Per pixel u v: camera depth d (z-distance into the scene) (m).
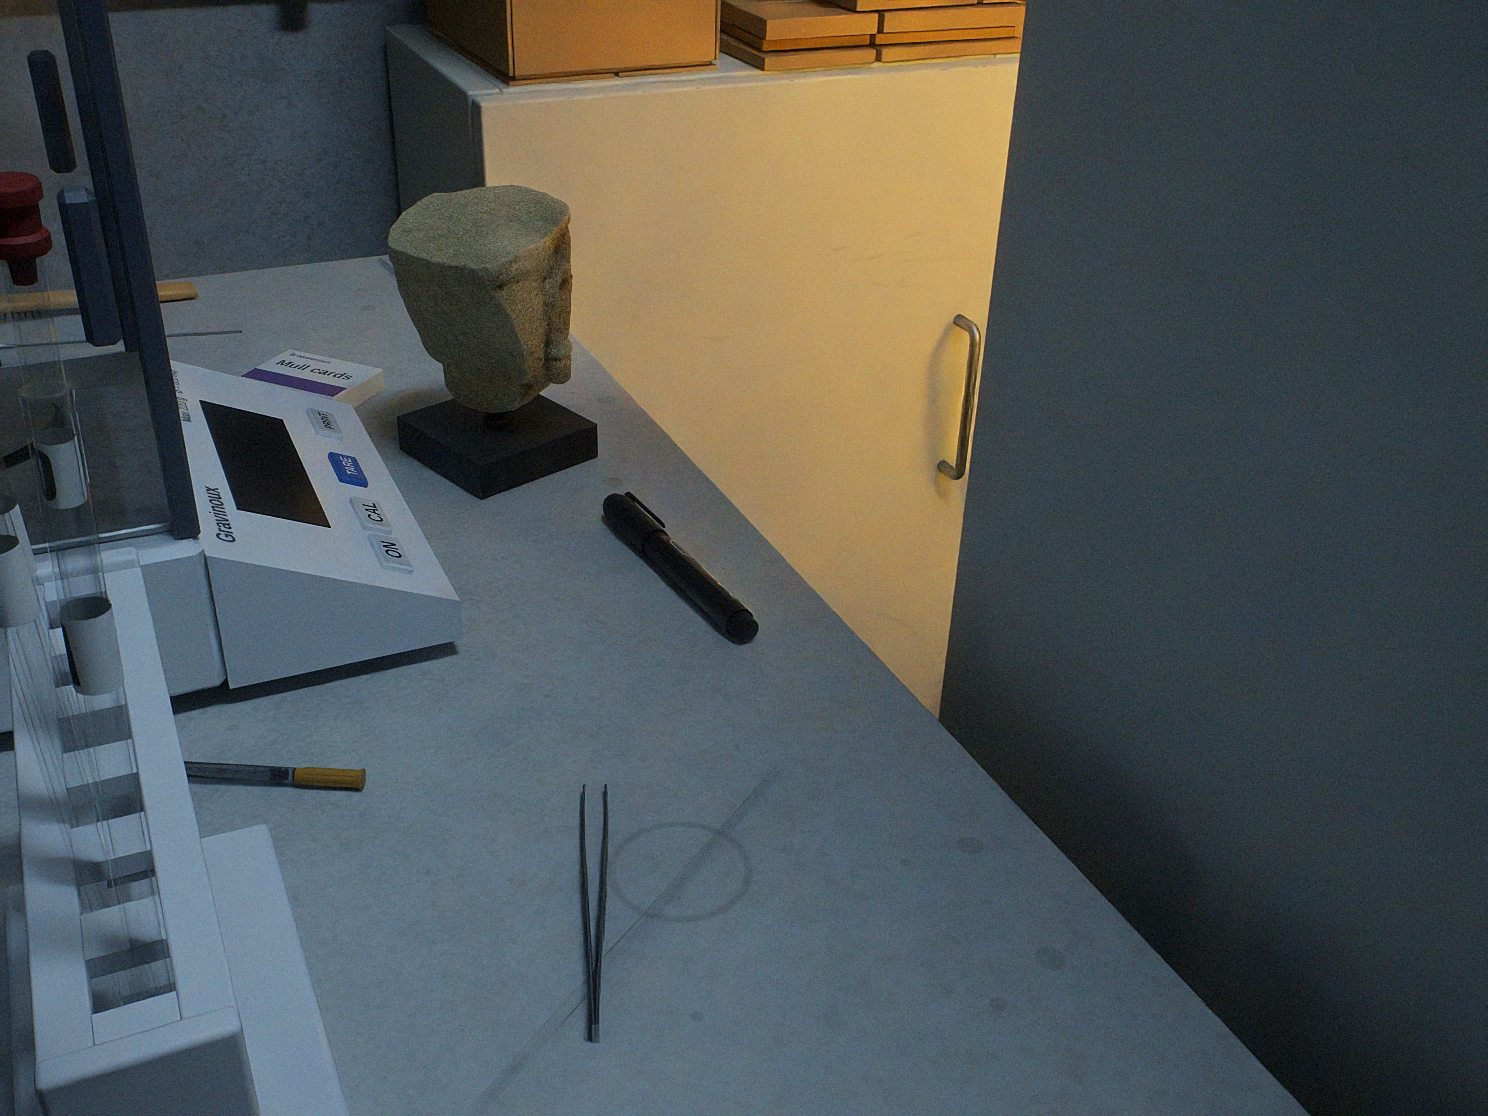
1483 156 0.384
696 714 0.625
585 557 0.736
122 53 1.398
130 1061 0.295
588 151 1.273
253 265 1.545
